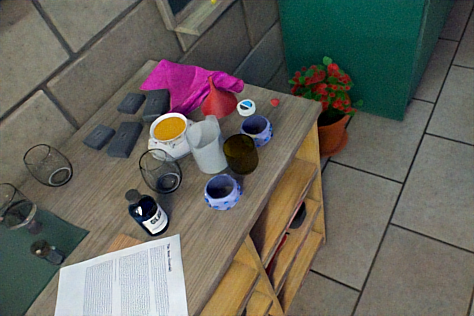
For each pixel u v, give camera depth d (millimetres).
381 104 2137
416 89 2305
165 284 799
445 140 2053
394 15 1688
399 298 1606
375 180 1966
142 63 1282
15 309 813
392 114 2157
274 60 2119
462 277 1620
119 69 1206
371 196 1914
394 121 2181
